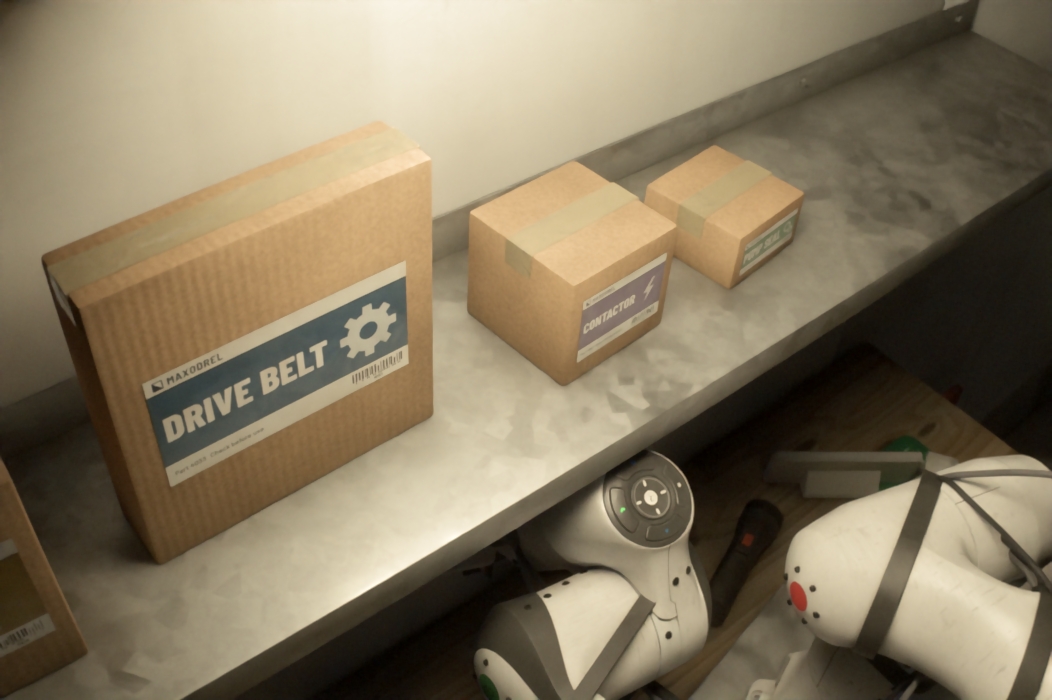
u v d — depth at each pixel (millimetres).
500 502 662
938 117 1039
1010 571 805
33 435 660
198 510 604
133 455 546
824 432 1399
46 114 551
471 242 738
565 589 766
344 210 552
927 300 1631
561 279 681
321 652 1052
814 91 1046
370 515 648
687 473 1335
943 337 1793
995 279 1814
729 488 1321
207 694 563
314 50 645
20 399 644
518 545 839
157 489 572
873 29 1063
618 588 765
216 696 570
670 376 750
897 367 1498
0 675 527
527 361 752
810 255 860
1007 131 1031
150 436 547
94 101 567
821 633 794
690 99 928
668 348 771
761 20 929
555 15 763
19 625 515
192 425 563
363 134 586
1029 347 2266
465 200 815
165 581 602
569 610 745
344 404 640
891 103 1051
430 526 645
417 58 703
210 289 520
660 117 914
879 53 1089
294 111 662
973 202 934
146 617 584
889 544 773
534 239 705
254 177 552
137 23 557
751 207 816
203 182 647
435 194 789
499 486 671
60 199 586
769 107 1008
